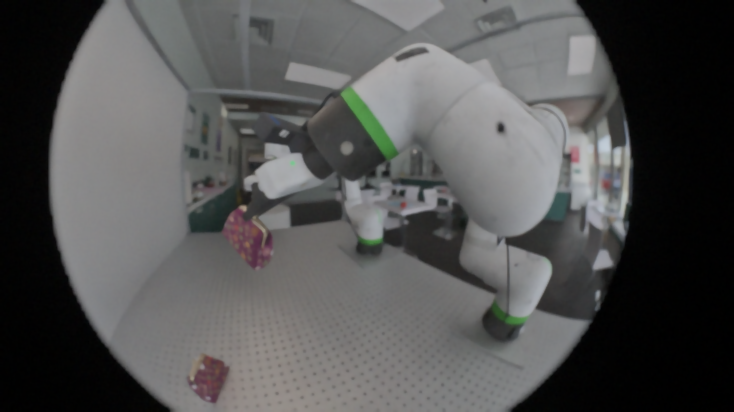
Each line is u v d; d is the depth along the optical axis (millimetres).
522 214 64
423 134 134
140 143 385
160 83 449
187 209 900
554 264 803
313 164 193
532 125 64
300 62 2262
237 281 518
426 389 133
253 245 251
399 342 291
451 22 1149
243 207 270
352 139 153
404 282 567
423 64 119
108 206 197
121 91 213
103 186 180
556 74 959
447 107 104
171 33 769
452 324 307
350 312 427
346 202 960
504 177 74
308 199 5340
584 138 1580
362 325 369
